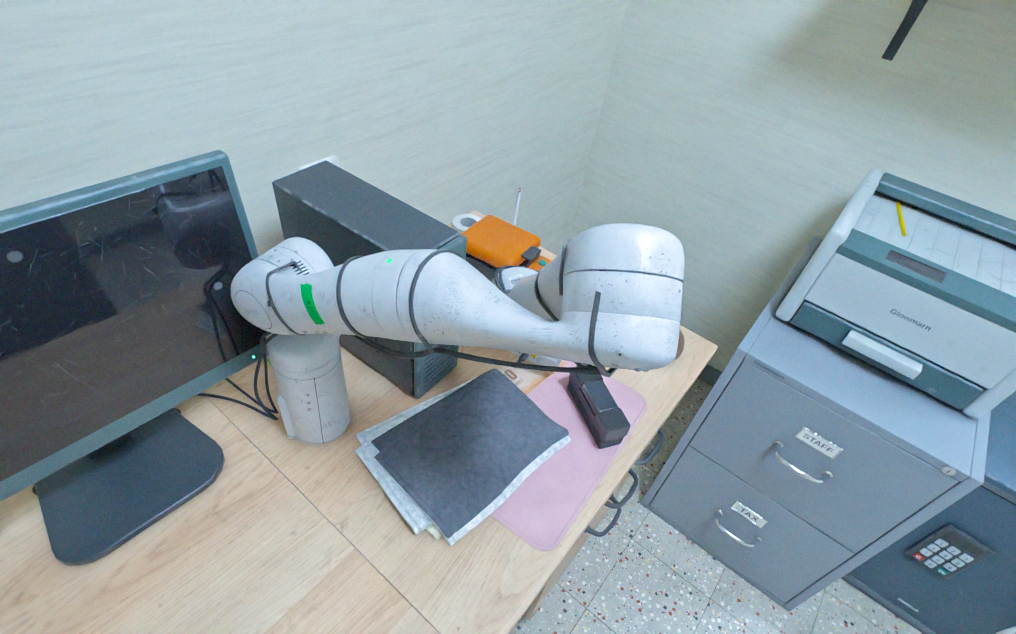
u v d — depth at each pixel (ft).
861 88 4.186
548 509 2.536
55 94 2.033
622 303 1.209
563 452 2.776
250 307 1.945
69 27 1.965
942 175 4.137
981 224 3.735
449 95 3.742
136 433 2.513
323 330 1.865
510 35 3.923
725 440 4.171
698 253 5.809
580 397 2.908
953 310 3.170
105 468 2.373
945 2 3.657
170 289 2.032
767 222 5.170
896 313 3.377
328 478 2.521
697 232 5.692
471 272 1.565
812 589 4.380
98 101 2.151
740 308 5.819
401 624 2.114
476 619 2.159
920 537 4.249
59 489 2.283
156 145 2.408
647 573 4.809
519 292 1.929
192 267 2.058
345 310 1.695
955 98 3.869
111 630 1.984
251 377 2.887
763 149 4.864
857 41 4.058
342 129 3.170
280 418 2.725
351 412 2.802
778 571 4.529
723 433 4.148
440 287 1.499
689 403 6.327
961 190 4.109
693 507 4.813
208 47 2.368
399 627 2.105
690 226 5.709
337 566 2.242
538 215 5.825
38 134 2.055
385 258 1.650
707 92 4.924
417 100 3.527
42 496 2.253
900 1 3.797
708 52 4.751
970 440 3.313
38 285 1.697
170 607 2.061
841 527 3.881
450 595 2.213
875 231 3.679
